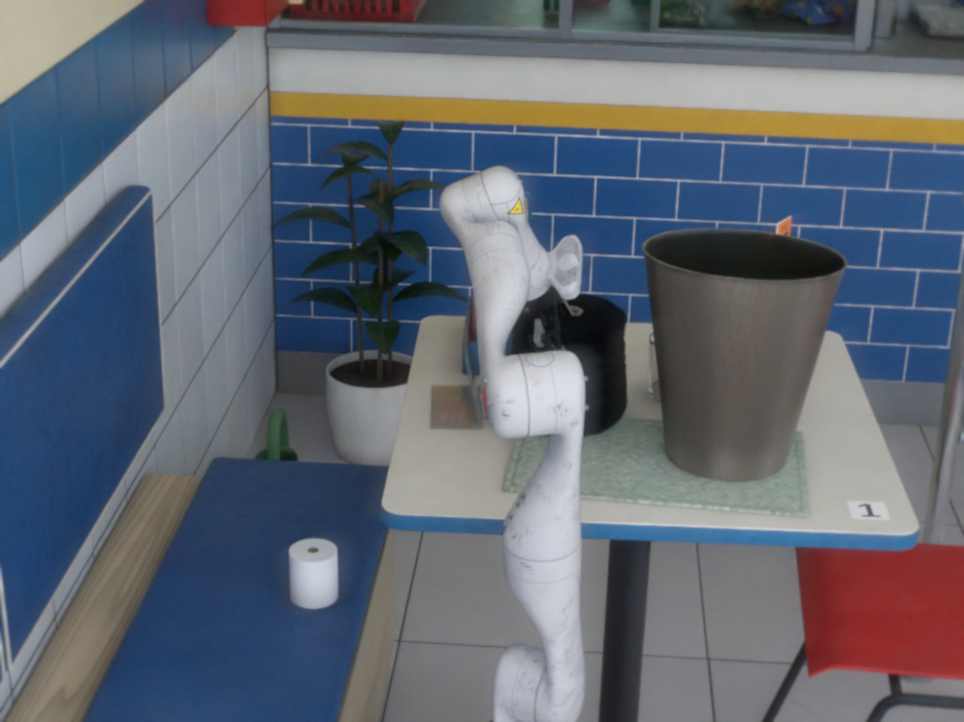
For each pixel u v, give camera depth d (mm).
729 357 2124
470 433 2337
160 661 2307
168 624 2396
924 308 4029
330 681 2272
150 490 2895
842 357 2627
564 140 3929
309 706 2216
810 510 2144
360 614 2447
